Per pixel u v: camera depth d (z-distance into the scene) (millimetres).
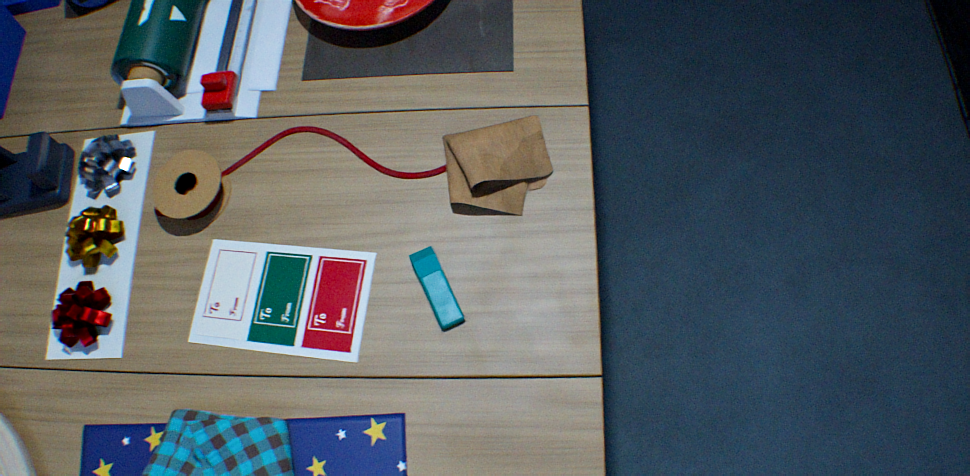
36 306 655
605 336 1366
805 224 1423
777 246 1409
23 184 684
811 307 1358
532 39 730
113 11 793
